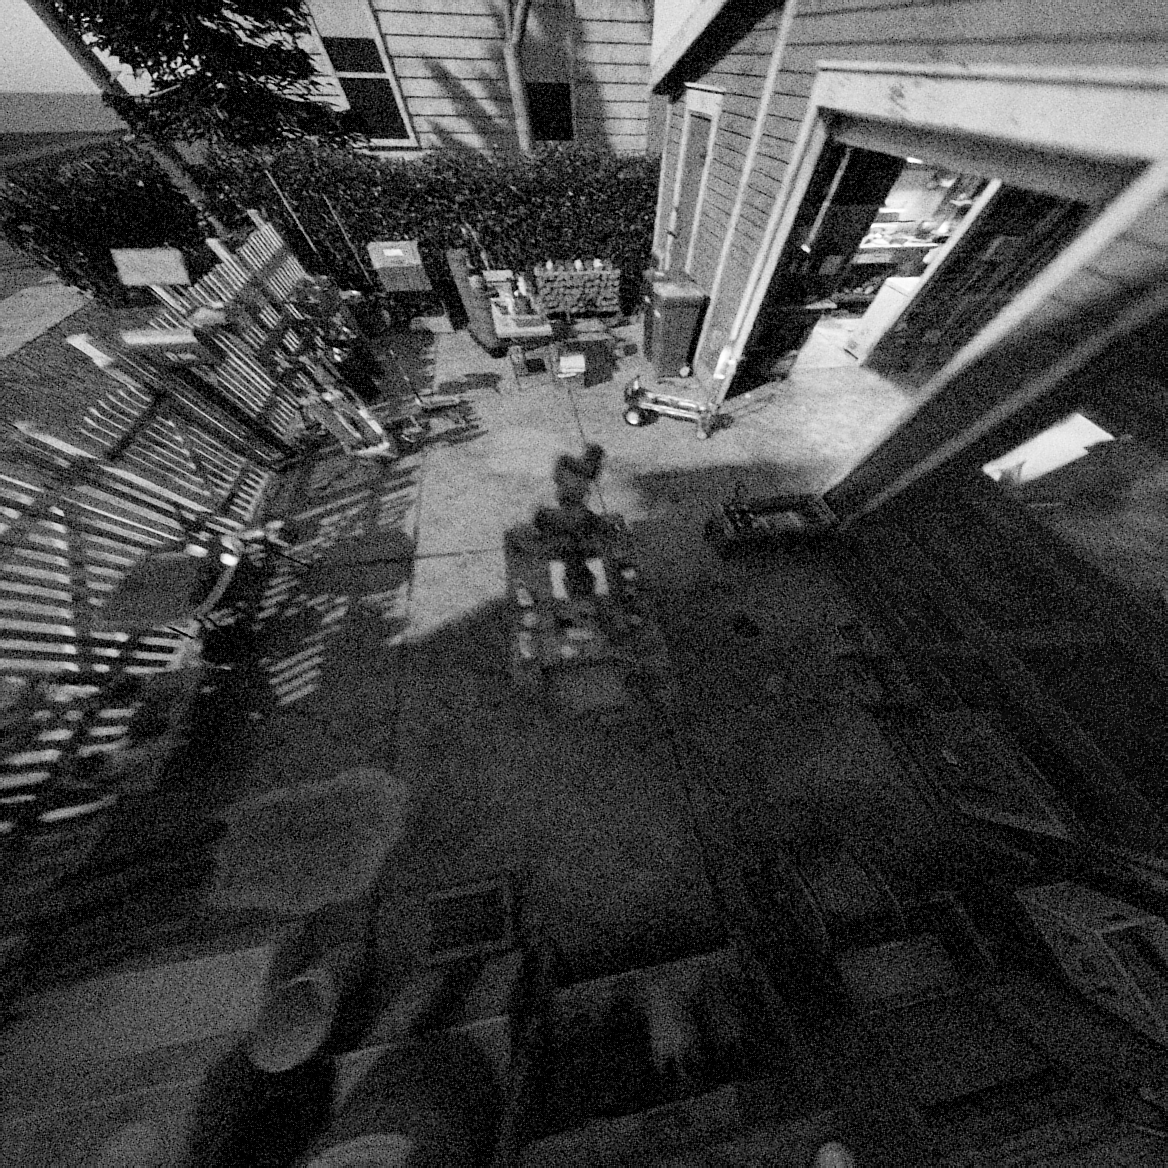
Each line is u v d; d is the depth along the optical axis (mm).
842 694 2112
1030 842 1637
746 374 4132
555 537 1027
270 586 2456
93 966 1398
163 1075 1108
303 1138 1154
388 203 3859
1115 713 1363
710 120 2859
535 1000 1238
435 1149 829
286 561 2577
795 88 2034
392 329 4735
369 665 2156
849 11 1670
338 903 1555
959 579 1824
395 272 4015
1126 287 1070
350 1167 773
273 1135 1151
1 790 1422
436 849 1666
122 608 1791
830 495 2446
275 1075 1273
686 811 1767
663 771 1866
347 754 1882
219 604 1843
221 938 1463
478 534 2756
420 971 1437
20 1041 1219
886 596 2291
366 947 1480
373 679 2108
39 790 1514
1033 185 1281
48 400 3626
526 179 3837
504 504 2945
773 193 2366
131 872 1599
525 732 1269
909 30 1455
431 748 1906
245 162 3454
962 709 1682
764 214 2497
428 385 3964
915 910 1547
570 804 1776
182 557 2052
